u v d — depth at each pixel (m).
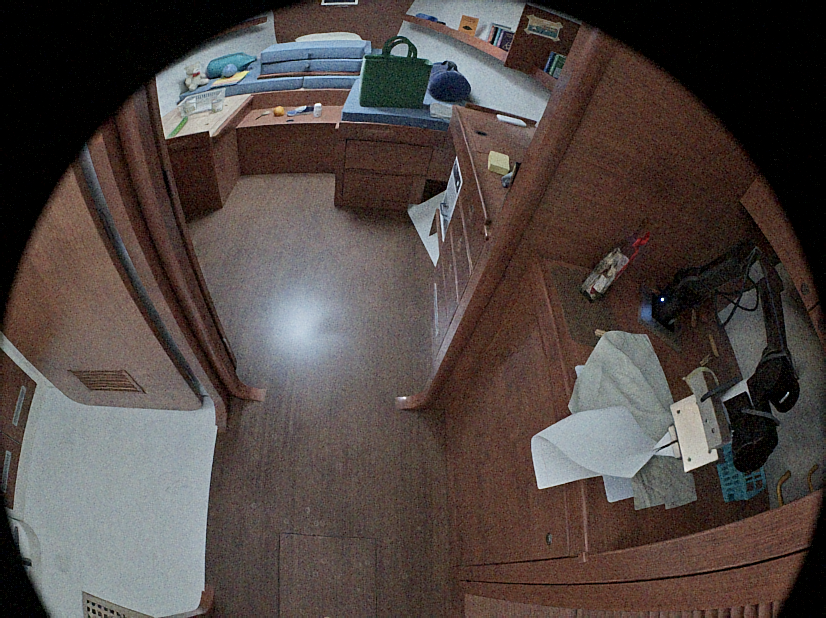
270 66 1.557
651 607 0.373
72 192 0.395
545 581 0.673
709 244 0.668
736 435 0.344
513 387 0.923
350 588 1.274
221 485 1.333
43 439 1.179
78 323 0.774
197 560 1.194
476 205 1.062
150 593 1.086
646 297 0.813
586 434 0.573
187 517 1.250
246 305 1.662
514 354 0.924
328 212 1.997
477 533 1.102
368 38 2.116
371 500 1.419
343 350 1.649
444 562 1.368
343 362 1.626
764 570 0.211
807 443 0.598
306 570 1.272
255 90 1.681
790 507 0.198
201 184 1.710
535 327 0.810
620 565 0.462
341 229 1.951
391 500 1.432
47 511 1.060
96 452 1.245
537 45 1.005
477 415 1.187
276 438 1.448
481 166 1.148
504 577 0.871
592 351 0.718
